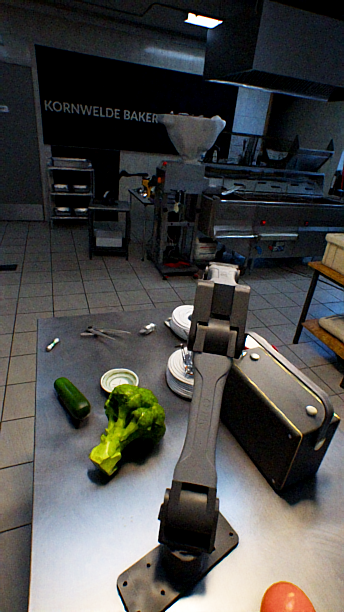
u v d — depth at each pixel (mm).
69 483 622
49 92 4485
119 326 1121
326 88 4190
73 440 706
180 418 792
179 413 806
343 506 639
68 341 1017
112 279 3579
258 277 4061
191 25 4335
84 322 1121
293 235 3895
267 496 640
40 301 3005
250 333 742
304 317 2684
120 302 3146
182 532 494
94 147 4991
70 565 510
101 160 5122
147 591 483
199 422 506
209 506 467
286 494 648
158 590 486
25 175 4873
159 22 4364
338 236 2419
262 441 664
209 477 481
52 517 567
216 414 511
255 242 3828
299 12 2827
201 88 5109
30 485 1512
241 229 3714
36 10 4058
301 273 4343
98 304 3065
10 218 5076
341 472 705
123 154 5201
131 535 555
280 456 620
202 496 478
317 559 553
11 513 1400
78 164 4634
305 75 3093
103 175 5237
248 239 3805
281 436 610
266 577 523
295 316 3254
